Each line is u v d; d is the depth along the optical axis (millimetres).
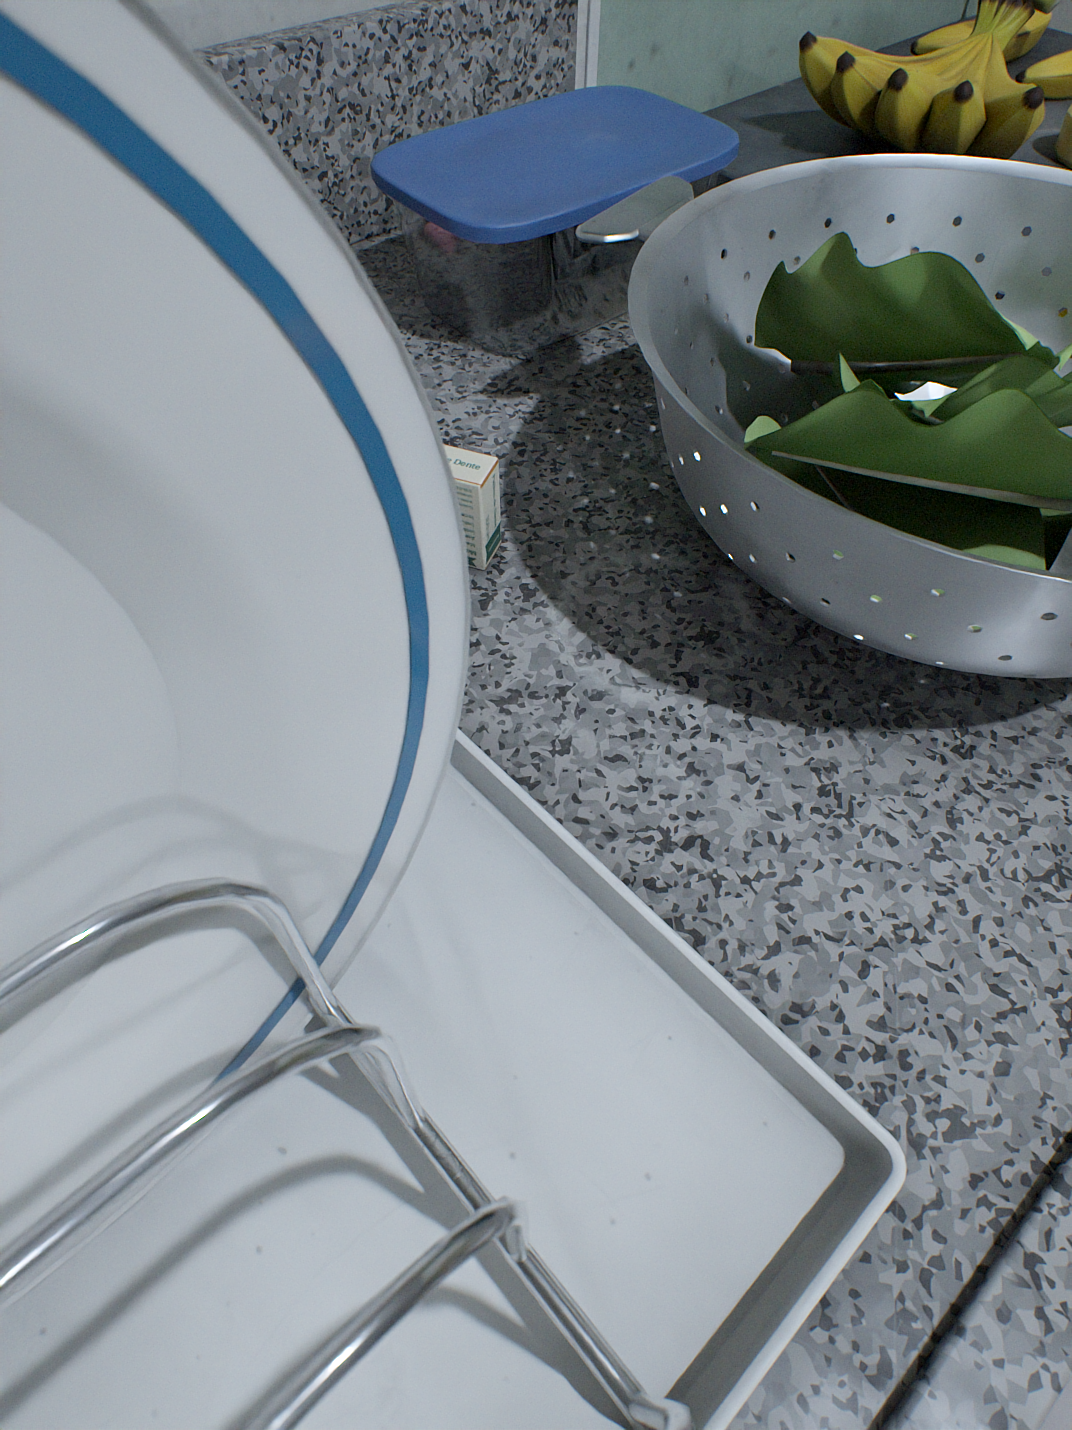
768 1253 201
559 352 437
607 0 552
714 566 344
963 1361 187
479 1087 222
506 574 340
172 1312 193
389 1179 209
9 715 131
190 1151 212
